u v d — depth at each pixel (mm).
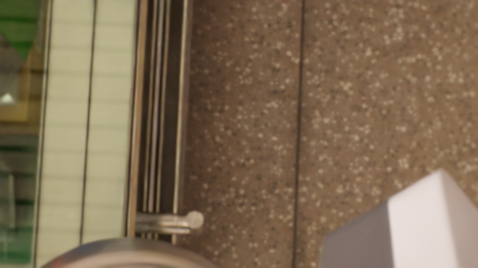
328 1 1381
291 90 1366
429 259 52
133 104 409
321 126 1362
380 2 1382
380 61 1373
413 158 1359
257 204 1348
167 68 1039
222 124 1360
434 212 55
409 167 1357
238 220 1346
